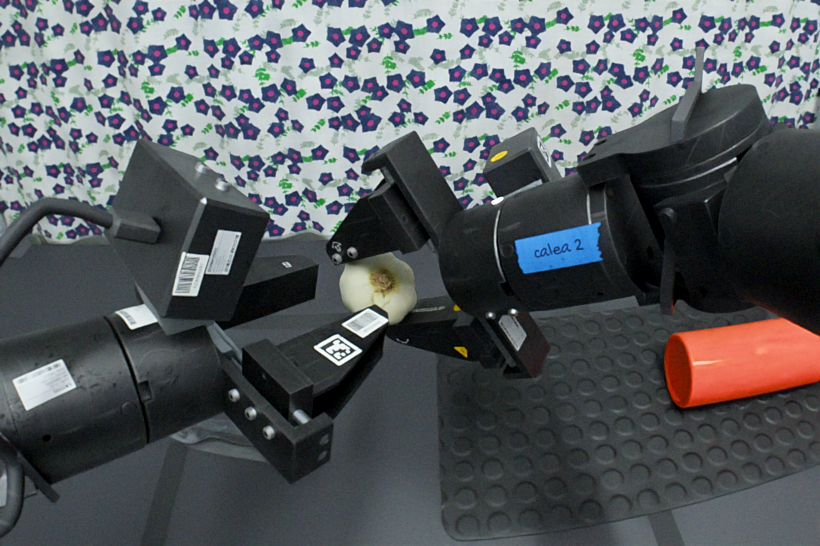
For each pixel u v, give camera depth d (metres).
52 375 0.127
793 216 0.107
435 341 0.283
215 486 0.358
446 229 0.242
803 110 0.727
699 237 0.154
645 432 0.416
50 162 0.596
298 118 0.613
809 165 0.110
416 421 0.439
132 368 0.150
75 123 0.573
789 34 0.651
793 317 0.112
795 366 0.402
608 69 0.653
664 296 0.178
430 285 0.613
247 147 0.621
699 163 0.153
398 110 0.642
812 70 0.694
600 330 0.536
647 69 0.642
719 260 0.150
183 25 0.553
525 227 0.206
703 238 0.153
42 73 0.538
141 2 0.522
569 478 0.380
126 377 0.146
